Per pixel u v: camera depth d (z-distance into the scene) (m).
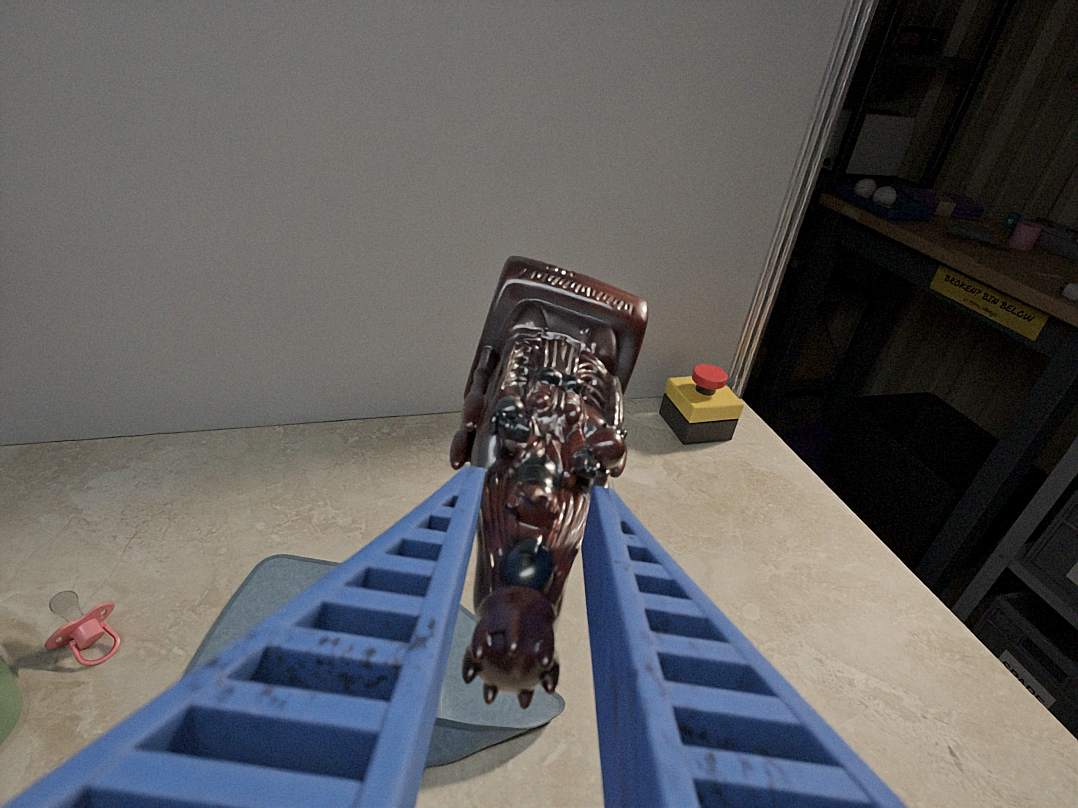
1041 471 1.678
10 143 0.487
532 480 0.121
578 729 0.437
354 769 0.054
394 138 0.560
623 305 0.180
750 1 0.576
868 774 0.057
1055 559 1.288
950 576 1.608
